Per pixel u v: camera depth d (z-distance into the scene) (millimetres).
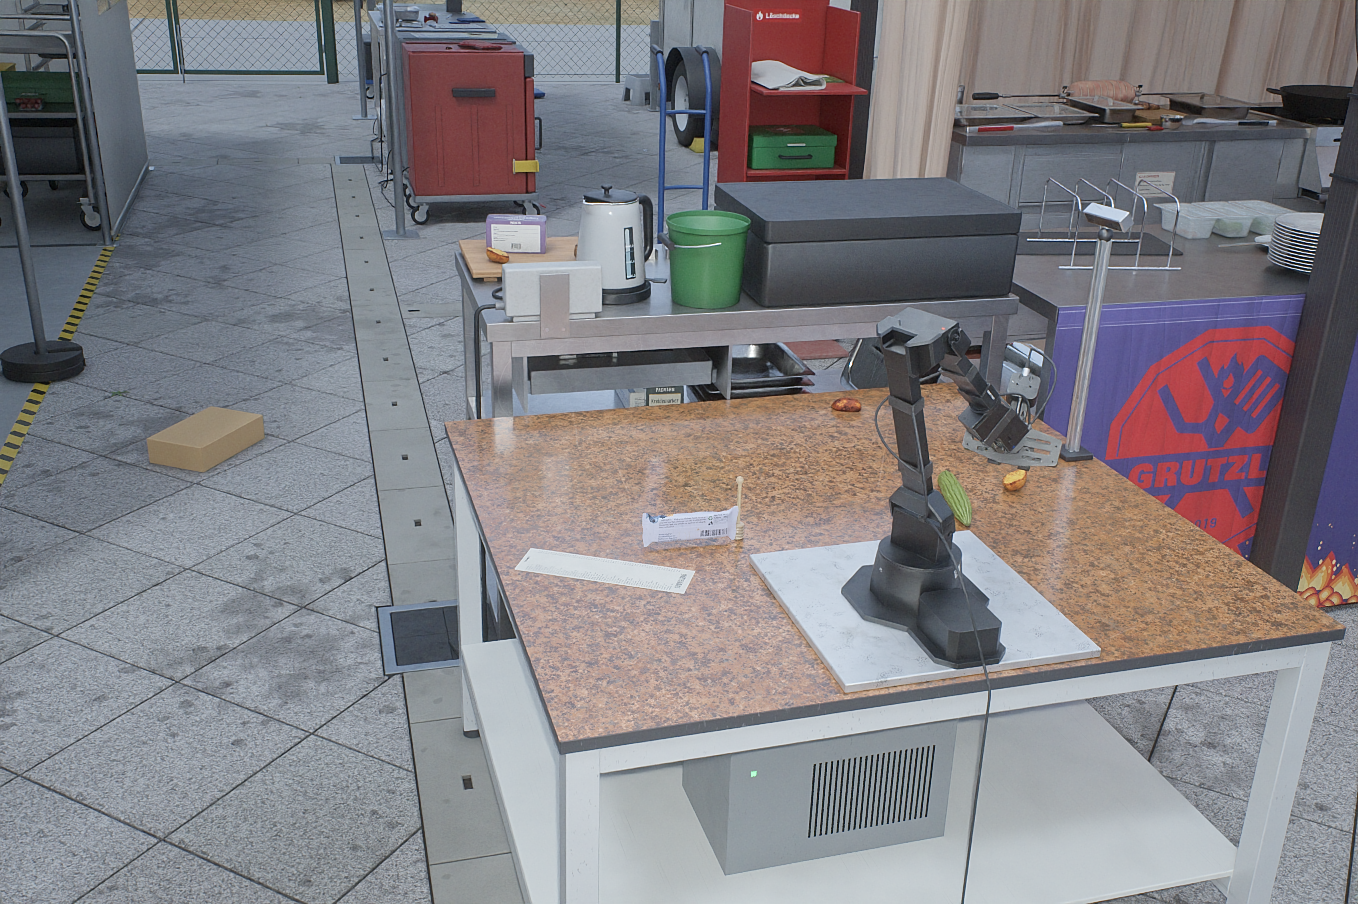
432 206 7640
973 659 1845
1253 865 2177
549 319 2745
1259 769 2141
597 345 2816
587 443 2580
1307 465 3195
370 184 8132
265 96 11197
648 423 2687
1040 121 5216
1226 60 6207
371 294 5974
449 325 5597
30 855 2522
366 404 4720
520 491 2365
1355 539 3441
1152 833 2307
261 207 7467
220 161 8612
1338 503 3379
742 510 2321
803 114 5443
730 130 5247
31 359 4806
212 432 4228
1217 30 6077
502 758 2441
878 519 2305
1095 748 2531
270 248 6655
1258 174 5433
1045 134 5095
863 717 1819
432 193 7132
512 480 2408
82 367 4915
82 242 6617
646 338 2839
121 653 3172
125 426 4463
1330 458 3319
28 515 3839
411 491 4058
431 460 4280
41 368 4780
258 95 11233
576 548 2168
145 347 5210
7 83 6833
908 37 4789
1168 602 2064
